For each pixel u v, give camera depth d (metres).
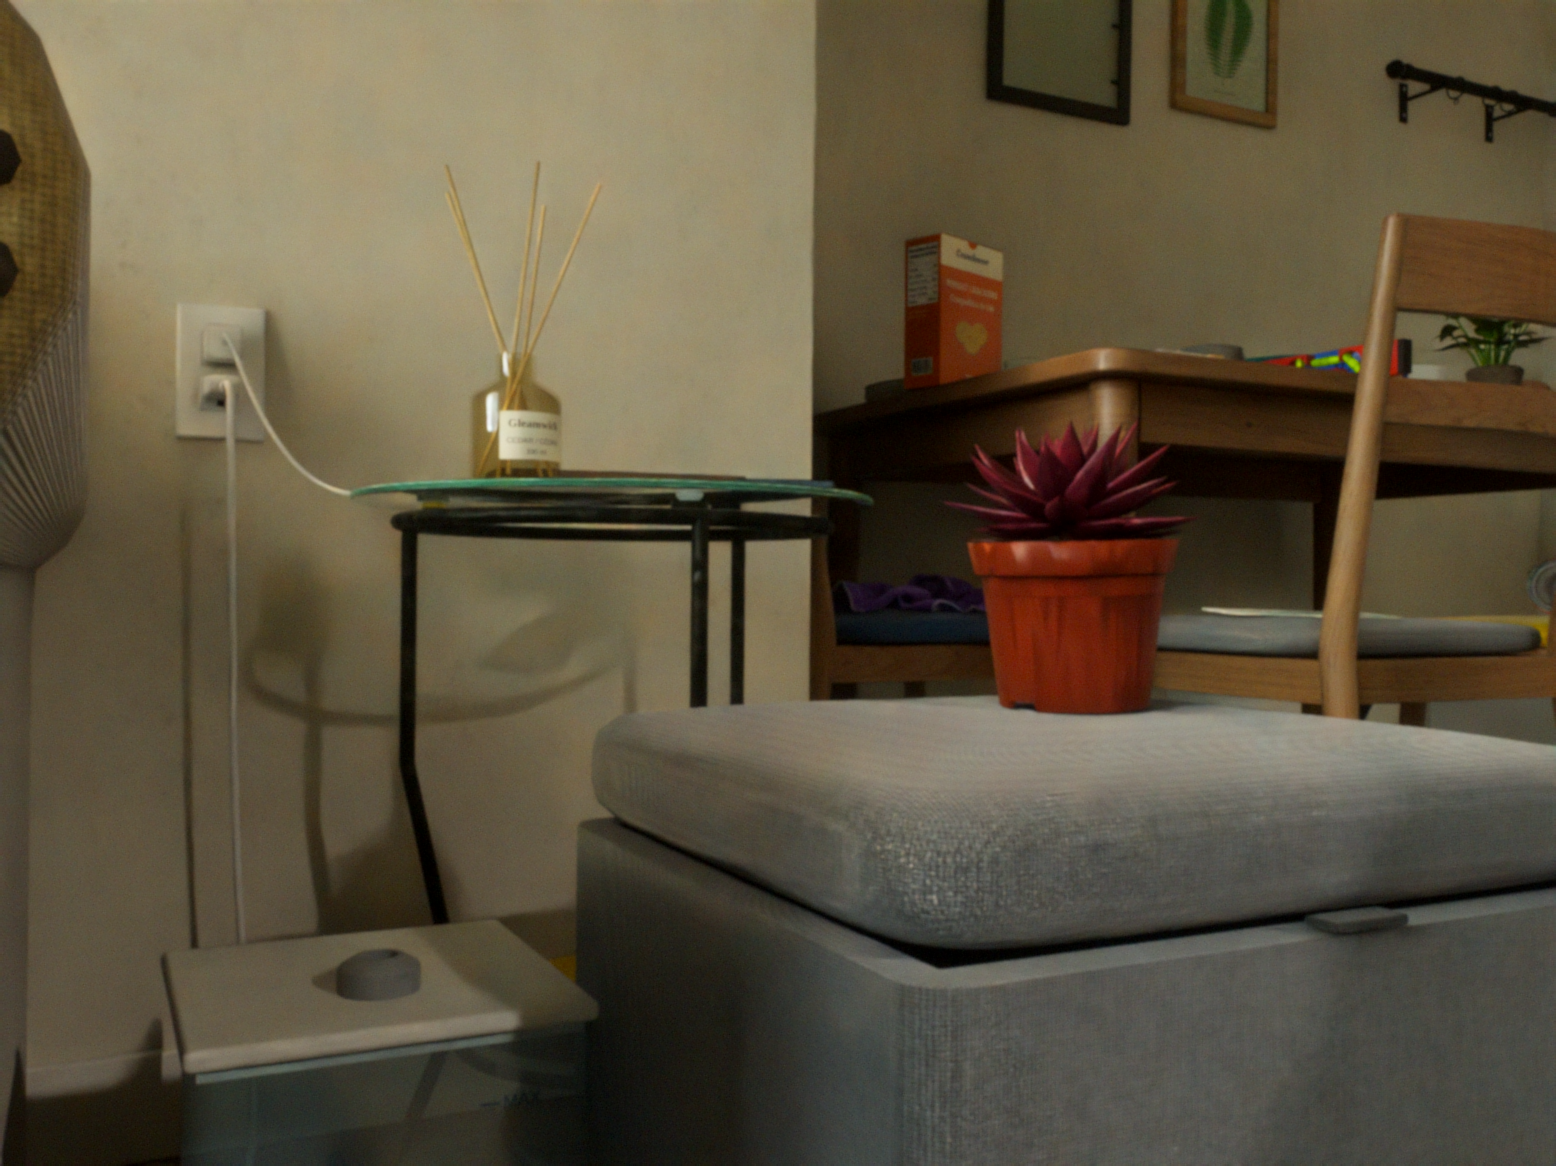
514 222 1.300
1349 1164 0.553
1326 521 2.593
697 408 1.383
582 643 1.330
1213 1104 0.521
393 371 1.251
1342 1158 0.551
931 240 1.827
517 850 1.302
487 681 1.289
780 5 1.423
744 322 1.406
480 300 1.286
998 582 0.688
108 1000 1.149
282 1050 0.604
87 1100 1.131
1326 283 2.726
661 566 1.366
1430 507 2.858
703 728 0.693
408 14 1.256
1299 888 0.543
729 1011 0.601
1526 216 2.990
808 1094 0.535
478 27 1.285
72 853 1.137
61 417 0.373
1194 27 2.556
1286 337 2.678
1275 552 2.666
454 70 1.275
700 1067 0.628
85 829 1.141
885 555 2.281
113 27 1.150
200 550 1.180
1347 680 1.364
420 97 1.261
